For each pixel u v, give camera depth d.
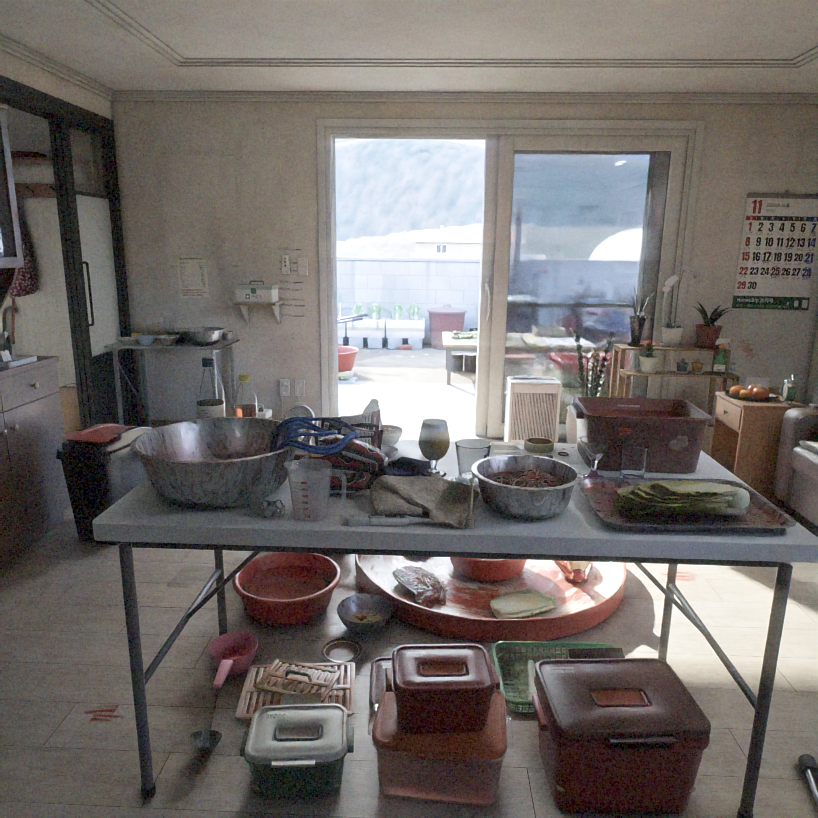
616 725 1.532
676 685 1.680
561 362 4.682
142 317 4.644
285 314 4.596
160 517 1.444
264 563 2.588
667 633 2.115
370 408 1.876
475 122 4.242
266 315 4.604
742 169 4.251
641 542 1.367
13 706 1.932
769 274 4.389
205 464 1.398
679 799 1.574
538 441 2.018
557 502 1.435
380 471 1.708
